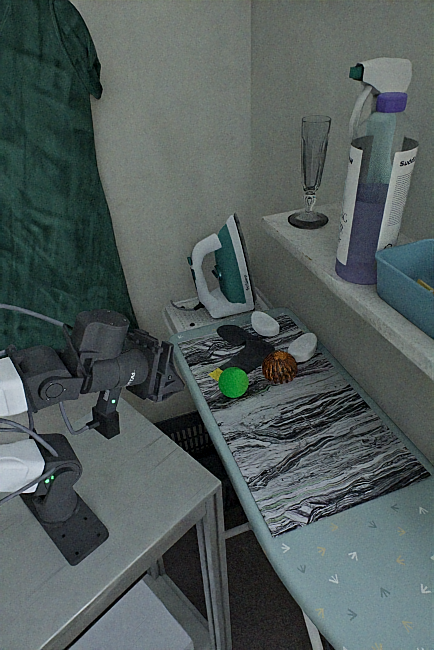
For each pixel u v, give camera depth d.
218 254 1.190
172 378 0.782
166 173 1.268
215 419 0.936
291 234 0.820
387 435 0.883
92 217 1.184
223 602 1.068
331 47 0.869
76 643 1.175
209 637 1.258
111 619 1.213
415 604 0.651
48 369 0.601
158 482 0.818
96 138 1.159
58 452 0.702
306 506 0.772
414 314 0.577
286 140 1.109
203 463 1.882
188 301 1.347
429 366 0.538
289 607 1.445
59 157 1.066
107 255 1.246
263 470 0.832
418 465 0.827
